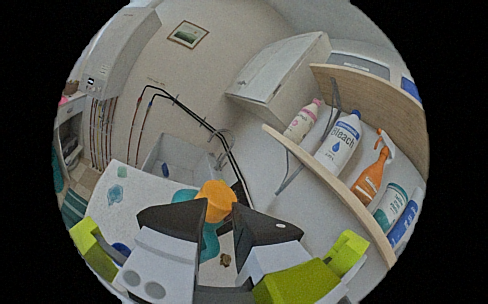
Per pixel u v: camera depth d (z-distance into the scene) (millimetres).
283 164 569
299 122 331
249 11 408
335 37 328
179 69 642
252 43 686
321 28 343
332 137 267
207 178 872
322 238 276
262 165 680
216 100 938
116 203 164
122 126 636
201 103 901
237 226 60
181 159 1060
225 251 296
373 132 221
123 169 264
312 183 415
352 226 202
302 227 366
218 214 130
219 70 779
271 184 583
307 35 287
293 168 516
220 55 692
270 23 541
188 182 1008
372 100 146
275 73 405
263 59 556
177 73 656
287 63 351
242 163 833
